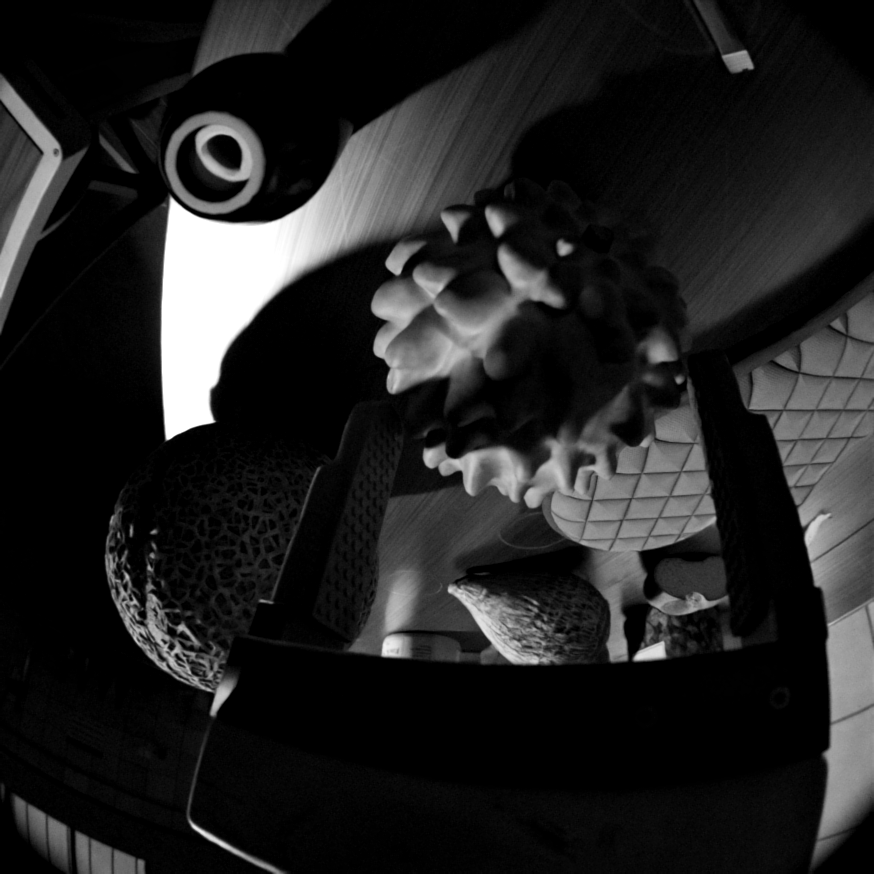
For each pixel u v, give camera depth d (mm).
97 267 1079
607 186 146
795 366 167
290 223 166
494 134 136
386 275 183
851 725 245
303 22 103
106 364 1387
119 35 229
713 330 187
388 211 161
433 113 131
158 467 183
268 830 54
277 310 199
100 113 175
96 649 1459
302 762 63
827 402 176
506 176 148
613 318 91
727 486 85
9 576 1616
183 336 211
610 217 111
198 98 72
